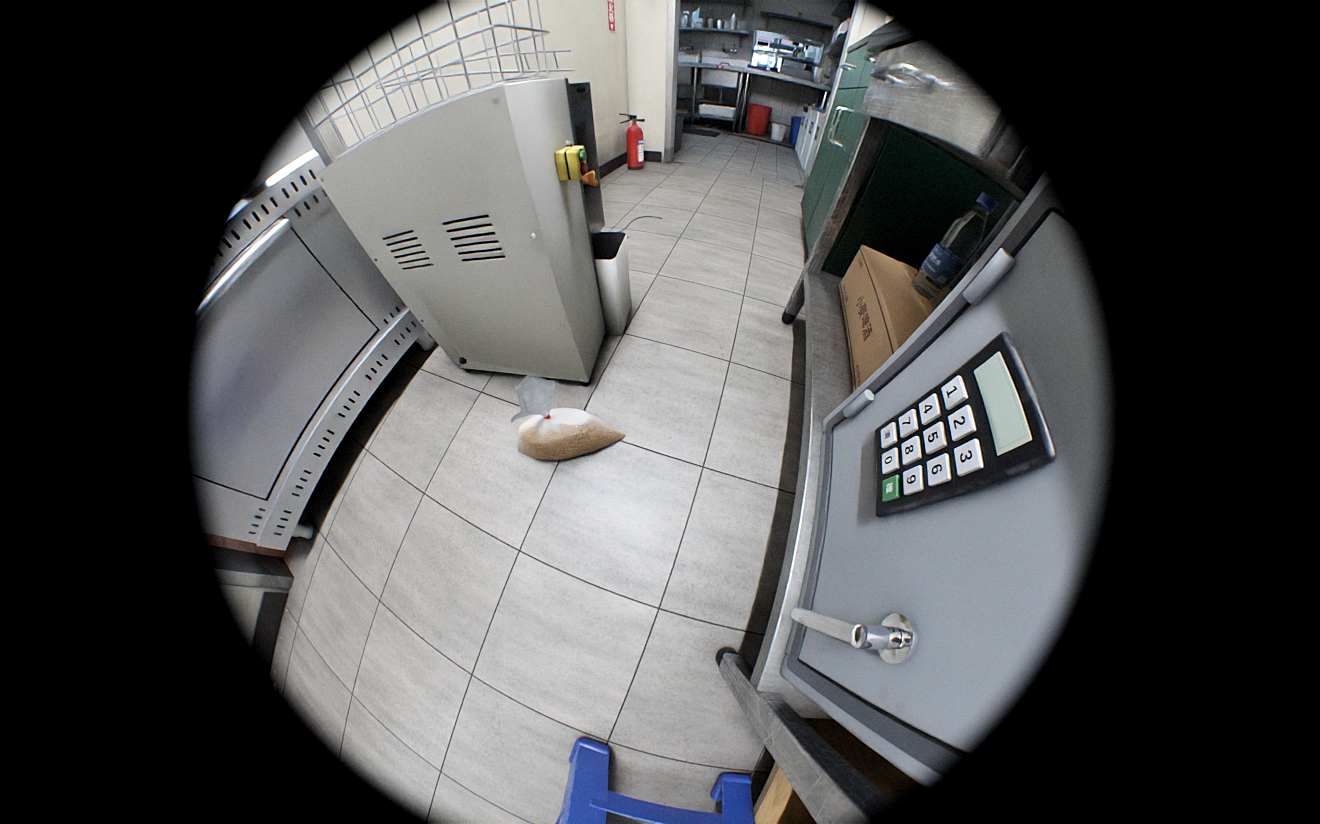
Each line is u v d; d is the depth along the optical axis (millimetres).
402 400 657
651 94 1166
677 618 443
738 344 740
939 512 144
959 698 61
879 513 206
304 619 334
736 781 259
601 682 382
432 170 222
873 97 214
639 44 878
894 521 191
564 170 301
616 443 606
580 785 214
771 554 495
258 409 276
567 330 492
